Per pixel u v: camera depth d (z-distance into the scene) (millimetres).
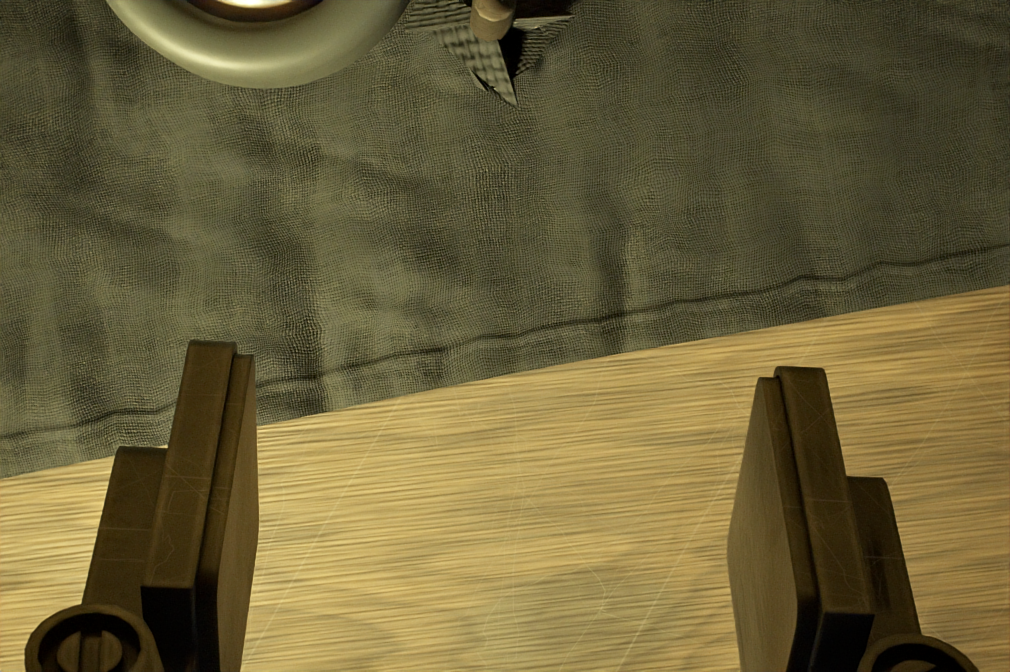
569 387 378
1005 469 382
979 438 382
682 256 377
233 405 207
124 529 201
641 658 381
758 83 376
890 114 377
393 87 373
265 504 377
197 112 372
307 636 379
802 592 191
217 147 372
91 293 373
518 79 374
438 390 377
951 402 381
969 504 382
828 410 211
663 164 376
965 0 377
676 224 376
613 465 379
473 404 378
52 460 374
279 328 375
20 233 372
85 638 184
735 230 377
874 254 378
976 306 380
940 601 383
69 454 374
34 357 373
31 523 375
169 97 372
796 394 212
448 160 374
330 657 379
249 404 213
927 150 378
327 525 378
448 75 372
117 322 373
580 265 376
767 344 379
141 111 372
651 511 380
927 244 379
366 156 374
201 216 373
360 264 375
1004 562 383
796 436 207
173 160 372
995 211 379
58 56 371
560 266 376
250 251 374
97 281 373
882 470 381
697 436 380
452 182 374
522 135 375
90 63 371
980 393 381
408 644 379
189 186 373
